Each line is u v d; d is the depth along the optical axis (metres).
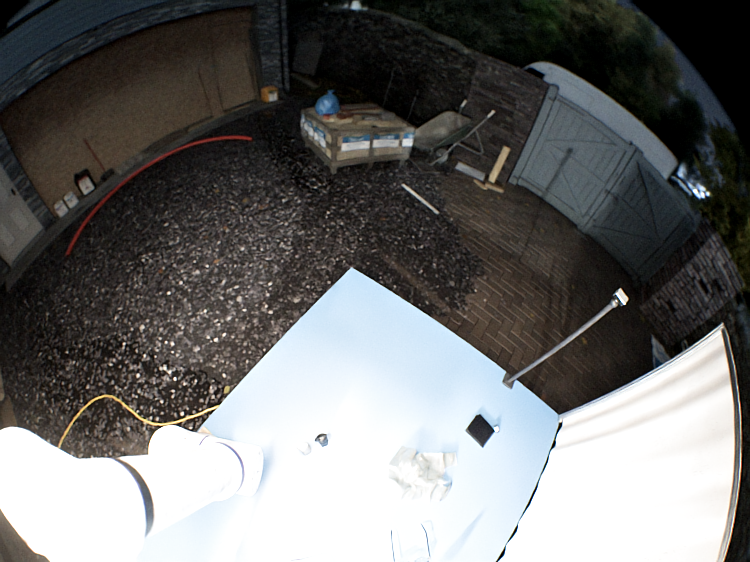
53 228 2.818
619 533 0.393
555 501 0.780
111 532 0.201
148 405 1.823
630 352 2.130
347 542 0.888
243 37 2.981
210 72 3.243
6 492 0.149
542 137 2.368
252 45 3.229
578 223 2.893
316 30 3.809
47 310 2.180
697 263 1.238
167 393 1.868
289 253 2.418
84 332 2.067
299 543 0.883
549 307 2.298
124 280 2.310
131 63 2.045
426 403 1.109
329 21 3.349
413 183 2.981
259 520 0.912
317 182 2.904
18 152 1.567
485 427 1.047
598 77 4.314
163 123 3.489
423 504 0.945
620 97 4.089
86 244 2.590
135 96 2.636
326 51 4.173
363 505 0.946
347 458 1.018
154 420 1.781
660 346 2.196
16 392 1.760
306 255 2.402
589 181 2.315
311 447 1.032
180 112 3.568
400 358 1.188
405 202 2.790
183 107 3.526
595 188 2.309
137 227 2.646
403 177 3.035
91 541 0.168
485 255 2.516
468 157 3.307
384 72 3.584
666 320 2.096
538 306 2.288
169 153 3.394
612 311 2.357
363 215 2.661
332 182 2.918
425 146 2.841
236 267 2.345
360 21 2.930
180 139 3.684
